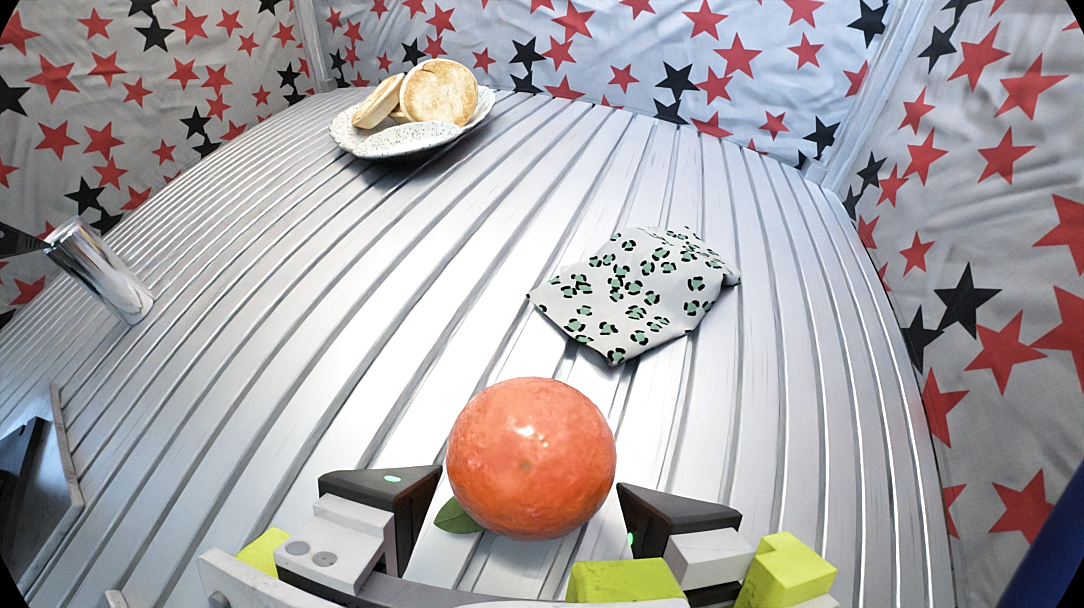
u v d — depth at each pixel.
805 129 0.437
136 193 0.367
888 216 0.302
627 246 0.276
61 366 0.147
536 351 0.227
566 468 0.107
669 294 0.247
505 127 0.478
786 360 0.226
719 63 0.433
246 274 0.260
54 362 0.148
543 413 0.118
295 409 0.182
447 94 0.411
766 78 0.412
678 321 0.243
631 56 0.488
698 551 0.066
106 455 0.116
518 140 0.445
